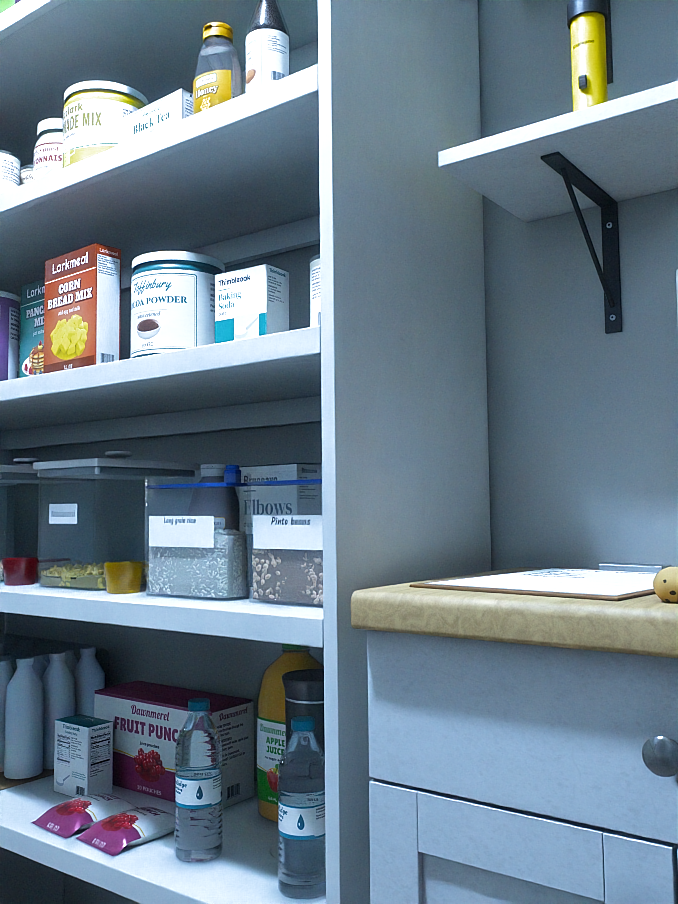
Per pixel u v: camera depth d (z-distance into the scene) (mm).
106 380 1151
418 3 1111
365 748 927
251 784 1352
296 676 1110
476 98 1235
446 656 810
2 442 1909
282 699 1236
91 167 1196
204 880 1048
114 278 1245
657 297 1090
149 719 1374
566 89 1180
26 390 1262
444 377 1114
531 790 752
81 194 1293
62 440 1776
